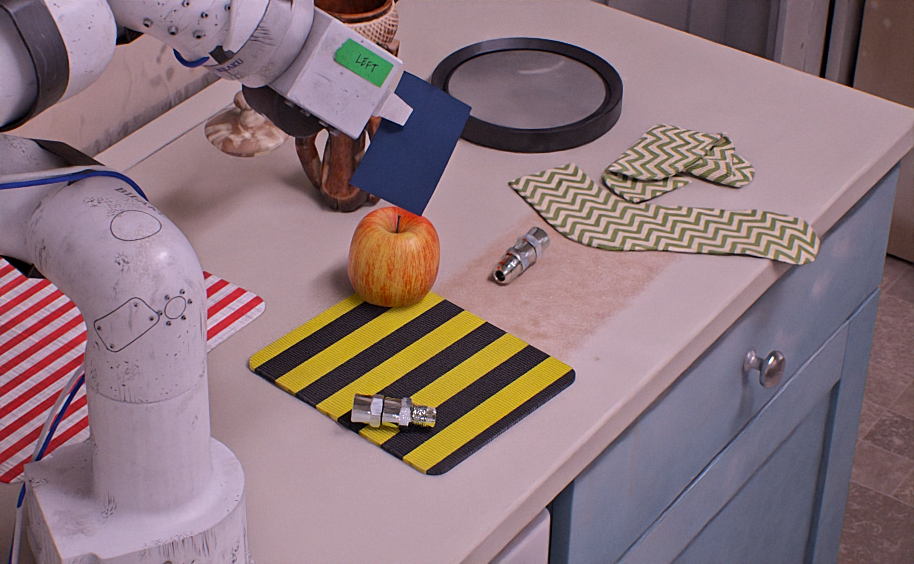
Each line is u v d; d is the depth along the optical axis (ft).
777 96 6.878
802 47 10.888
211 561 4.832
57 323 5.803
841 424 7.369
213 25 4.225
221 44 4.265
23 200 4.650
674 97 6.859
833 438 7.348
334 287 5.974
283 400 5.560
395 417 5.406
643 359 5.734
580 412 5.545
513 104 6.698
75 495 4.860
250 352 5.724
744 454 6.652
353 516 5.200
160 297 4.465
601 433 5.532
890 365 10.712
